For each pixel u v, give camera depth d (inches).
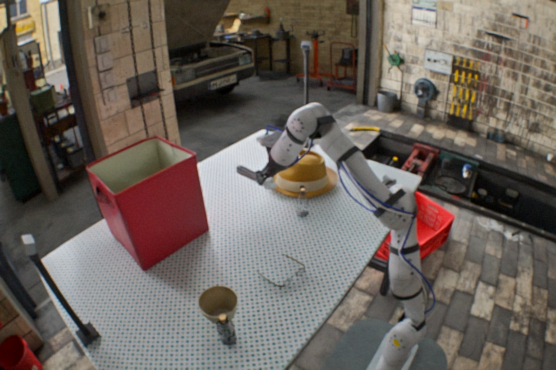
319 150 60.75
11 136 88.98
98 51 47.80
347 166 30.31
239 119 160.54
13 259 74.37
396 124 152.76
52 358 49.76
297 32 228.51
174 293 32.82
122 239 36.50
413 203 29.34
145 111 63.05
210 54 181.92
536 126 123.69
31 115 85.09
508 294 62.39
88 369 49.65
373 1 143.89
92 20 43.42
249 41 258.86
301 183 48.02
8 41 66.54
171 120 69.77
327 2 201.42
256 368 25.51
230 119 161.15
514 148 132.95
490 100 134.43
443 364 40.24
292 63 245.60
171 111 68.89
